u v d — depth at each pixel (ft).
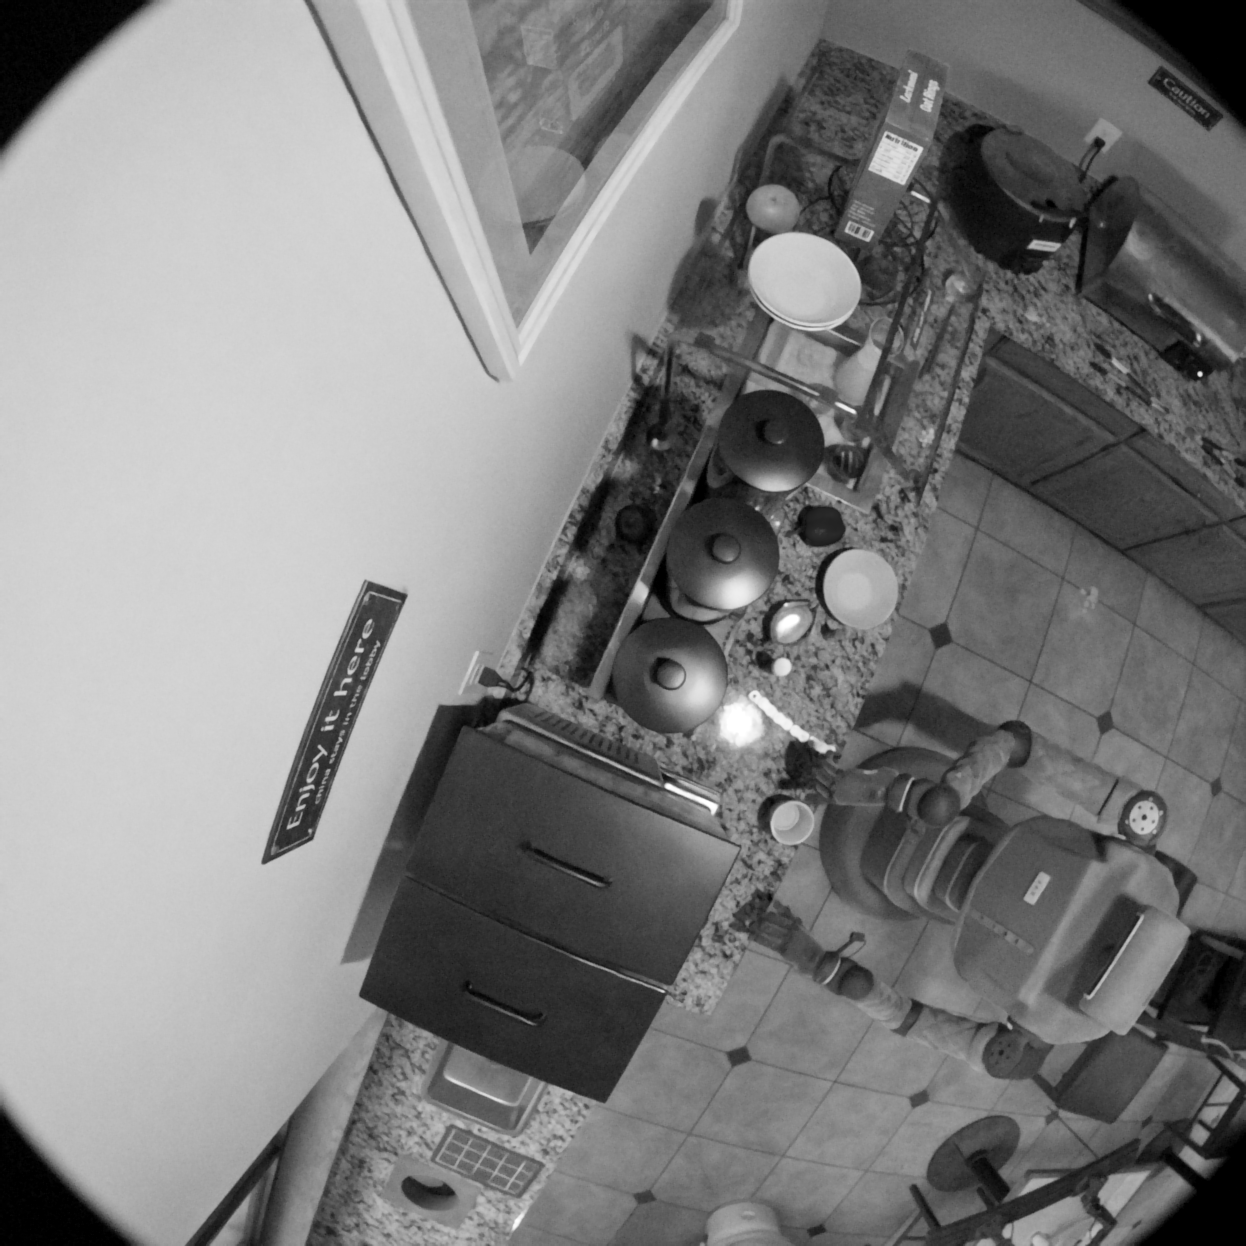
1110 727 7.496
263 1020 2.173
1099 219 4.366
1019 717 7.512
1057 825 4.219
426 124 0.874
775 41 3.181
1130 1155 4.689
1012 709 7.517
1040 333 4.693
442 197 1.059
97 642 0.849
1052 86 3.738
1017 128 3.877
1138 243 3.769
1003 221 4.115
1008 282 4.717
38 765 0.764
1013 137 3.897
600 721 4.539
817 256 2.895
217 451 0.986
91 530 0.757
